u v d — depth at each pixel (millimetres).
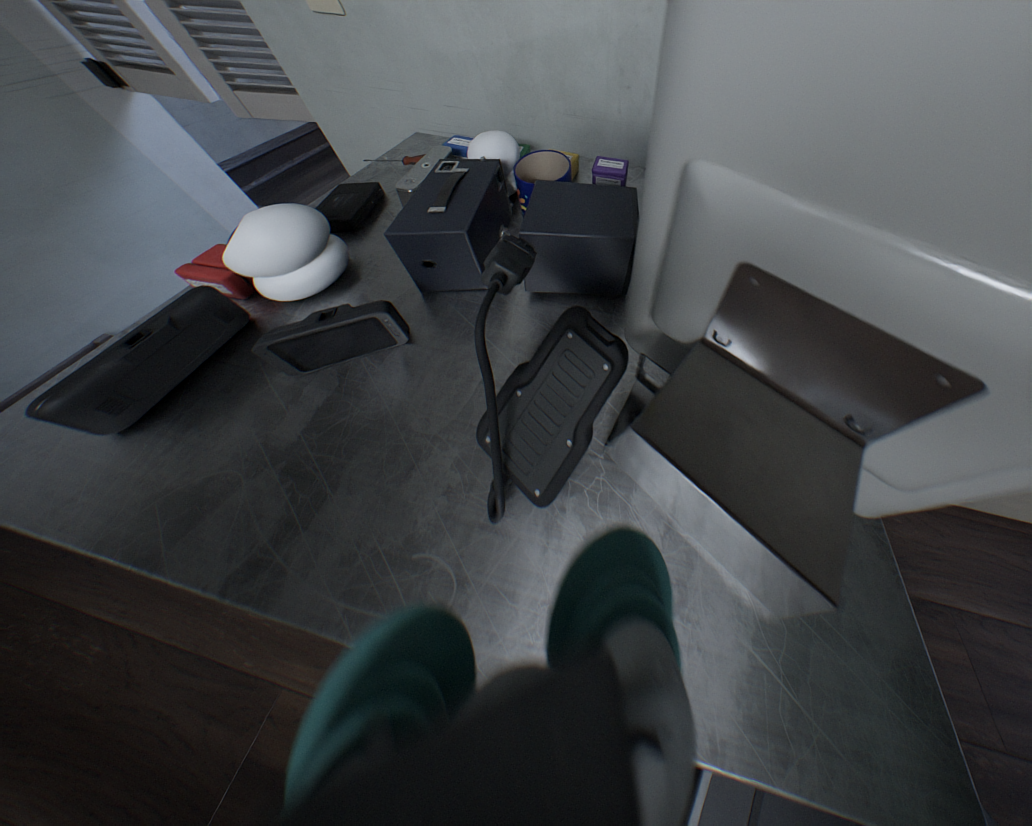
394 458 245
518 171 429
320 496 226
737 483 146
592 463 250
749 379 144
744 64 90
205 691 551
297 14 558
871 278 90
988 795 523
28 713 527
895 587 209
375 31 551
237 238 284
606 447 235
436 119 649
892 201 85
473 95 597
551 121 602
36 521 209
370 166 541
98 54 816
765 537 141
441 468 242
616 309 357
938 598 683
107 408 233
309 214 325
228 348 300
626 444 195
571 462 216
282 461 239
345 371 290
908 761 164
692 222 121
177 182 1020
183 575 195
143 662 569
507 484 223
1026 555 743
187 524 212
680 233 131
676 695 56
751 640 190
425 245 309
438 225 307
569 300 362
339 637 182
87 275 878
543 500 214
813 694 177
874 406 111
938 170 76
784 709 173
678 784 52
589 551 76
